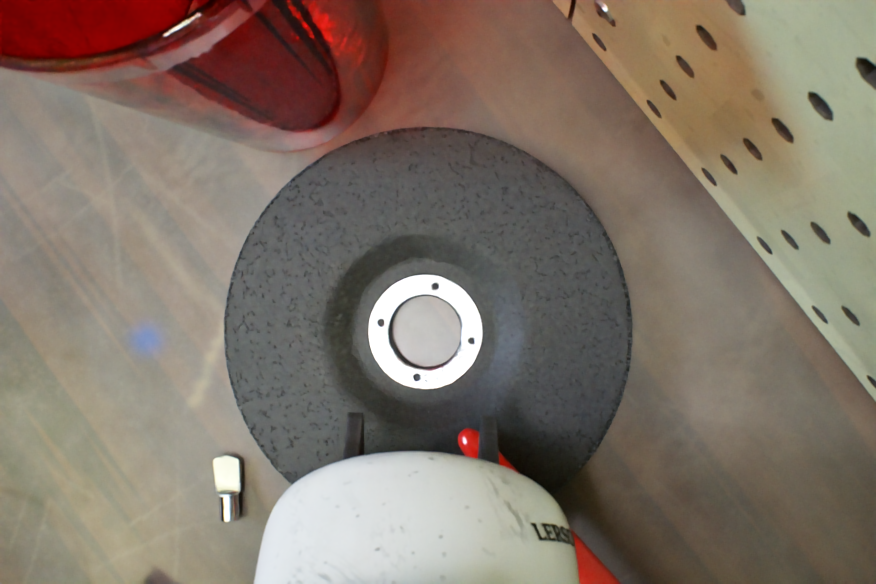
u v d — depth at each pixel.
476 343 0.293
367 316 0.296
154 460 0.307
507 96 0.299
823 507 0.289
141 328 0.308
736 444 0.291
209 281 0.306
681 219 0.294
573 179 0.297
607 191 0.296
